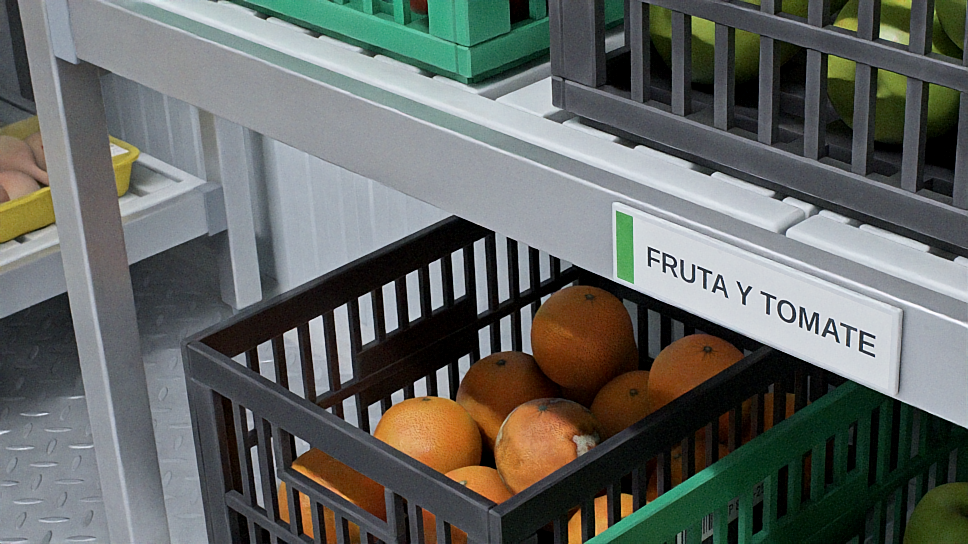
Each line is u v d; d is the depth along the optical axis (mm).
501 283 1760
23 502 1758
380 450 1106
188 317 2064
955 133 825
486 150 874
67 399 1921
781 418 1221
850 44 742
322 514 1192
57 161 1187
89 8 1097
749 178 818
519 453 1218
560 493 1073
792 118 849
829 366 756
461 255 1791
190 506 1738
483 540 1059
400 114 913
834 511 1173
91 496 1761
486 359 1399
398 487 1104
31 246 1807
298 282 2026
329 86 949
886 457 1198
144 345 2013
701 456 1261
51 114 1170
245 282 1970
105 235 1212
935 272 737
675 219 797
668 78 899
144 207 1877
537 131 881
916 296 723
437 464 1319
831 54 752
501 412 1370
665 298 814
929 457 1235
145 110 2136
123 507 1298
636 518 1031
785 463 1113
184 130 2084
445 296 1398
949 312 710
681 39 811
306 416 1152
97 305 1225
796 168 785
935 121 786
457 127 892
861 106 751
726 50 794
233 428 1282
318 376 1937
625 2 895
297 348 1991
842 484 1170
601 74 859
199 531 1702
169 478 1781
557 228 856
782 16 765
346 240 1929
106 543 1692
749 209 795
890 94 785
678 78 820
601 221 832
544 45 951
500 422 1372
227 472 1263
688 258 794
